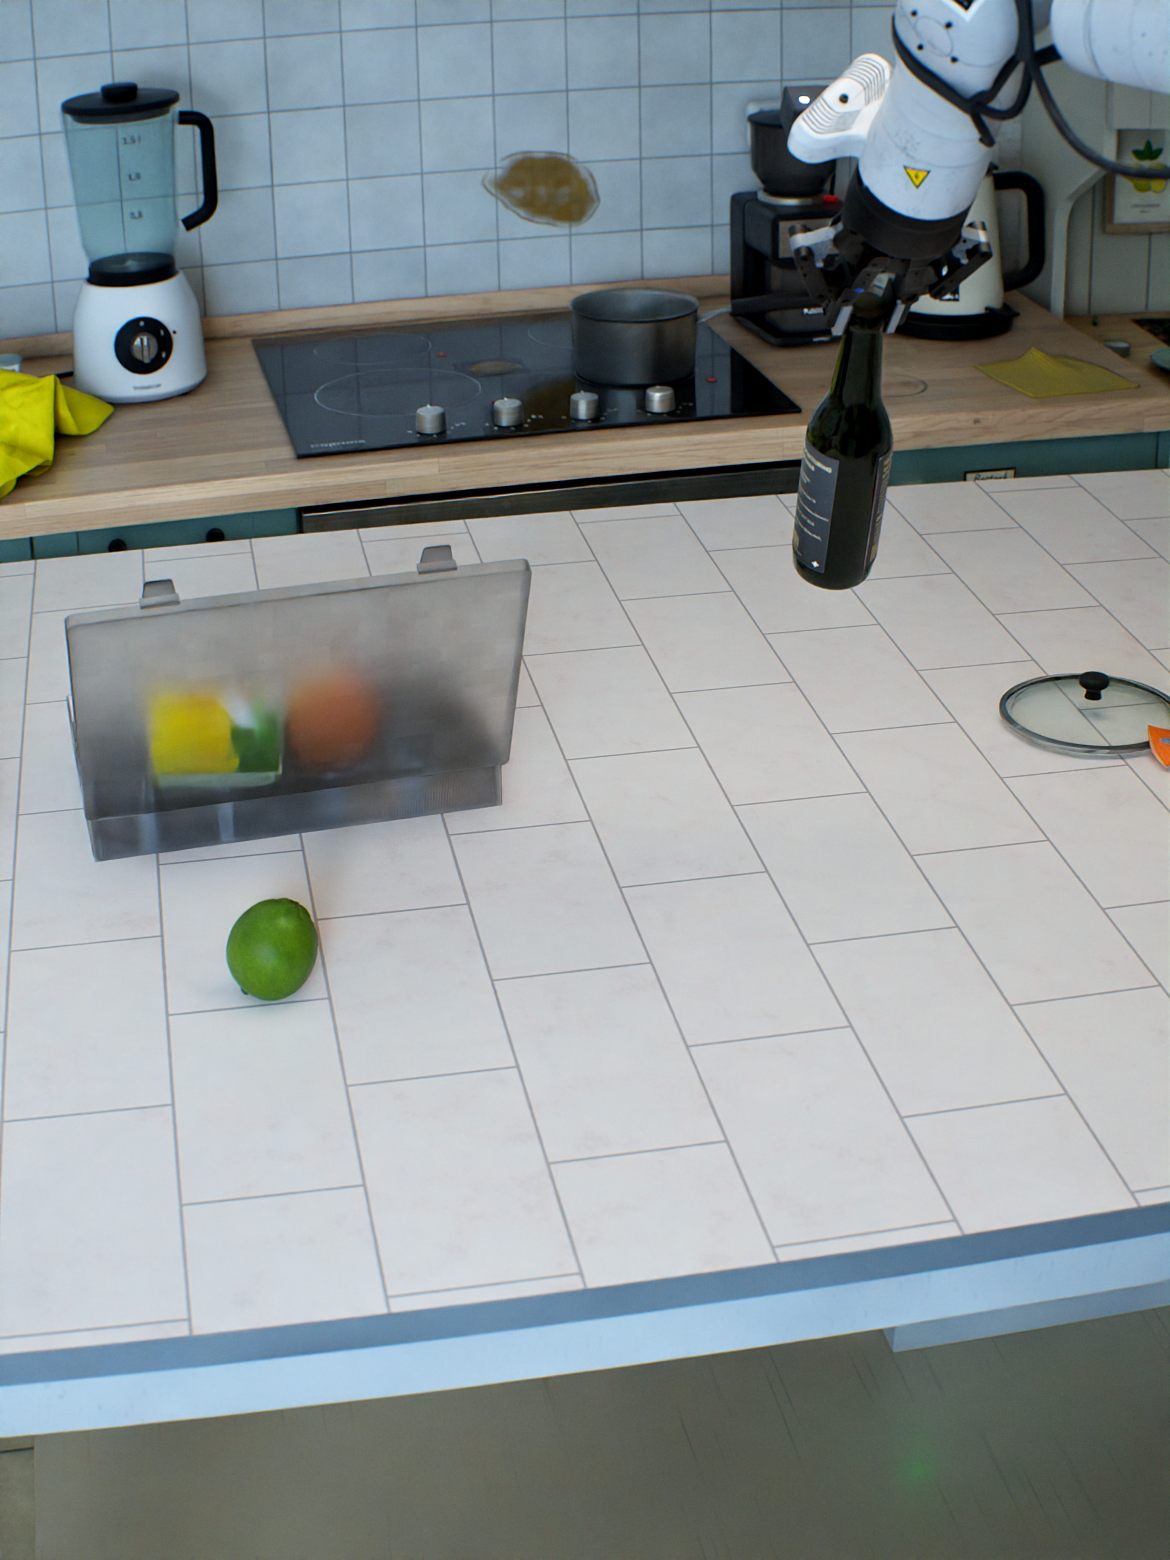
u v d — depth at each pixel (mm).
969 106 1262
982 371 2913
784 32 3124
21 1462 2473
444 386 2865
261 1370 1344
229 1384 1344
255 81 2991
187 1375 1336
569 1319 1355
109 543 2604
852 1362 2258
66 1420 1335
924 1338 2267
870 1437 2158
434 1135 1490
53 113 2946
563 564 2386
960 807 1885
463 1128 1496
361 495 2628
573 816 1884
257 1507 2085
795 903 1750
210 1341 1316
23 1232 1398
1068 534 2446
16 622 2284
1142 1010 1603
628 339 2815
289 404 2816
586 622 2247
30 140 2954
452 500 2656
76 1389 1326
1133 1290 2294
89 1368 1309
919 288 1508
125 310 2808
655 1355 1392
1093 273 3371
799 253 1457
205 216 2847
